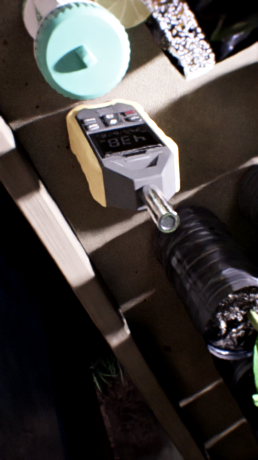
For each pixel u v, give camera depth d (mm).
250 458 751
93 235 526
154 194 330
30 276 1282
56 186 494
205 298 429
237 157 528
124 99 470
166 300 586
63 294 1302
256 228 508
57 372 1082
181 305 595
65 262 490
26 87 447
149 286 571
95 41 268
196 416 679
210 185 534
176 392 654
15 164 437
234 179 539
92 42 267
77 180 495
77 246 491
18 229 1219
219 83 488
